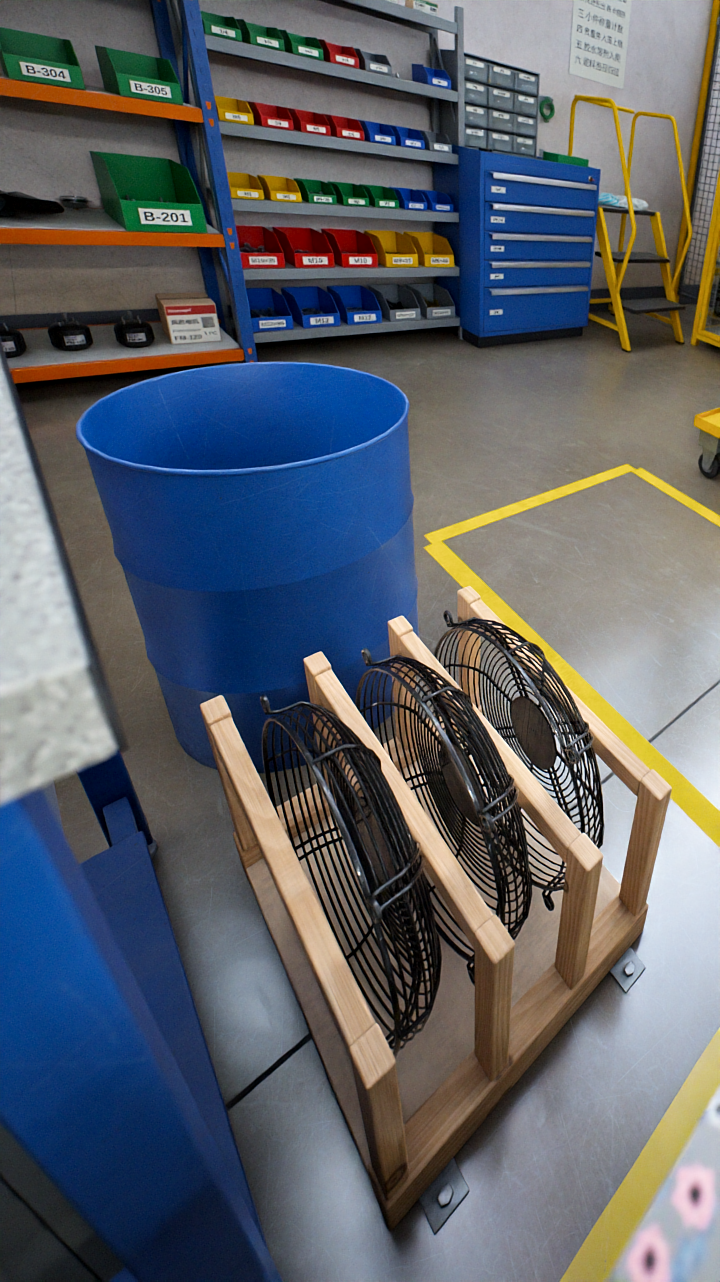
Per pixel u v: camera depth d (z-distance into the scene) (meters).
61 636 0.169
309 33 2.395
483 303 2.951
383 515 0.953
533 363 2.992
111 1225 0.284
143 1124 0.274
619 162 3.815
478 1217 0.624
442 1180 0.640
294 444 1.146
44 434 1.744
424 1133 0.625
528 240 2.998
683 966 0.850
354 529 0.902
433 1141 0.621
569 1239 0.622
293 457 1.156
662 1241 0.180
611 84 3.541
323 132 2.334
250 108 2.221
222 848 0.884
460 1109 0.645
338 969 0.534
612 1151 0.681
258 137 2.185
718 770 1.137
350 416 1.140
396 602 1.050
